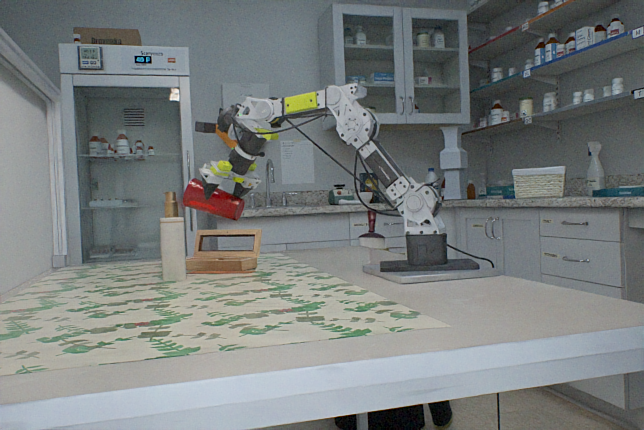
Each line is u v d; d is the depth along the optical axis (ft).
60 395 1.723
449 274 3.706
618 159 9.235
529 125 11.120
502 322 2.447
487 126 11.445
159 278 4.403
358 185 12.161
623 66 9.047
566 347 2.186
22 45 10.352
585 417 7.553
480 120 12.175
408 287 3.489
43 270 5.223
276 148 11.663
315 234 9.852
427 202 3.942
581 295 2.992
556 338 2.173
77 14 10.599
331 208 9.806
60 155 5.724
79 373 1.946
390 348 2.102
